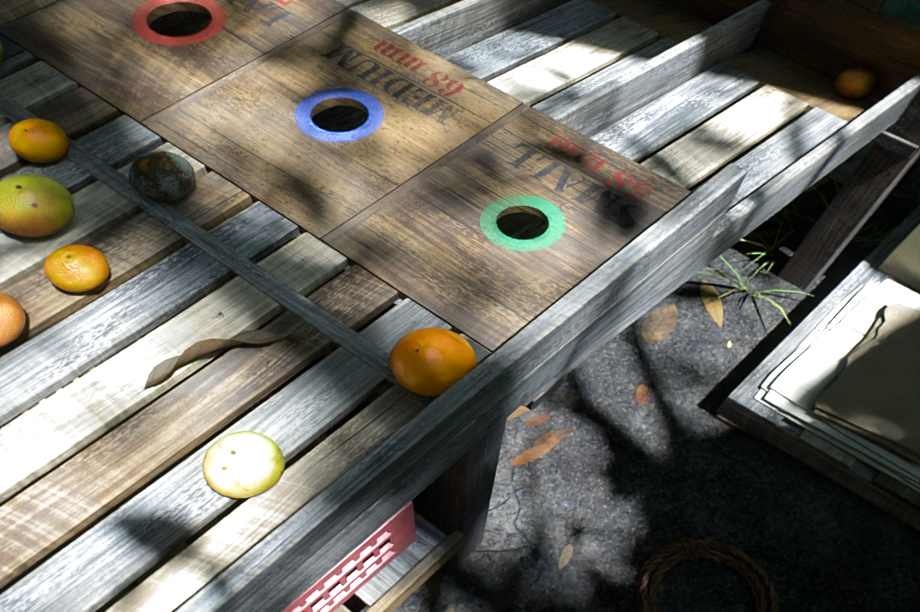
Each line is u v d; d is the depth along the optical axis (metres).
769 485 1.626
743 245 1.924
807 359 1.619
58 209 0.912
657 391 1.726
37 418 0.835
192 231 0.956
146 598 0.748
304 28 1.138
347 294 0.917
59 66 1.089
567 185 1.002
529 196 0.992
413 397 0.853
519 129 1.049
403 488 0.825
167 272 0.928
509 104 1.071
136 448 0.820
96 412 0.839
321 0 1.168
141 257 0.938
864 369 1.576
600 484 1.620
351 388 0.857
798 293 1.860
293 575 0.761
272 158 1.017
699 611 1.503
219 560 0.766
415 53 1.117
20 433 0.827
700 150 1.280
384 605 1.243
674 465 1.643
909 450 1.503
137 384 0.856
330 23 1.144
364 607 1.495
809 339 1.659
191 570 0.761
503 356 0.793
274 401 0.848
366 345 0.881
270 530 0.780
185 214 0.971
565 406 1.704
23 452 0.817
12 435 0.826
